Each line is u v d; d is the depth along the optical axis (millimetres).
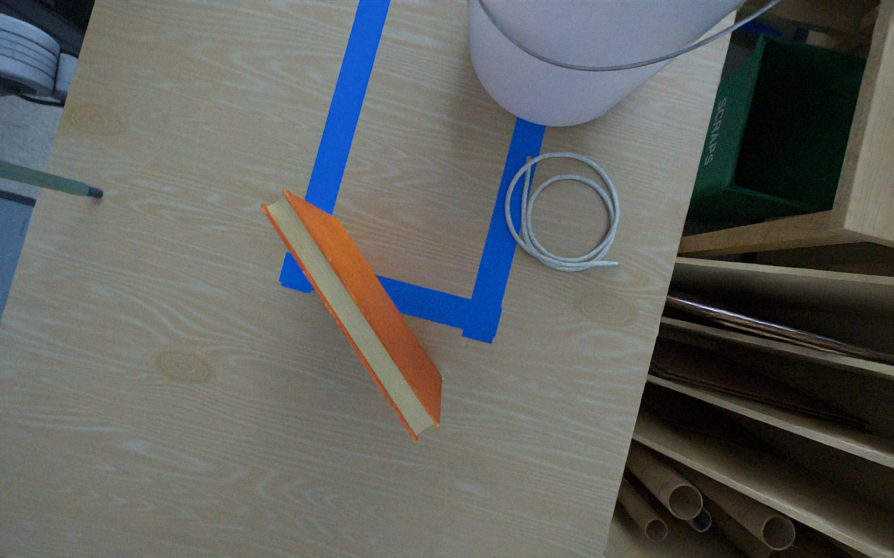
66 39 731
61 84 487
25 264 433
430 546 424
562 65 281
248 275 432
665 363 768
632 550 694
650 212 434
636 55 278
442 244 433
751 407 640
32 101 472
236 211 434
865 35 935
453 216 434
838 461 761
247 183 435
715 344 1154
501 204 434
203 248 433
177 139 437
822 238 591
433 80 438
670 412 925
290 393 428
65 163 436
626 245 433
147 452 427
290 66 439
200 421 428
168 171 436
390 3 441
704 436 852
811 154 943
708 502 821
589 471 426
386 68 439
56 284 432
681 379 708
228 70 439
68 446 427
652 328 430
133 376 429
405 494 425
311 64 439
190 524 424
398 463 426
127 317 431
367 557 423
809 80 936
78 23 744
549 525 424
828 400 808
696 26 252
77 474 426
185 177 435
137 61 439
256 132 437
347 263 330
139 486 426
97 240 433
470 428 427
